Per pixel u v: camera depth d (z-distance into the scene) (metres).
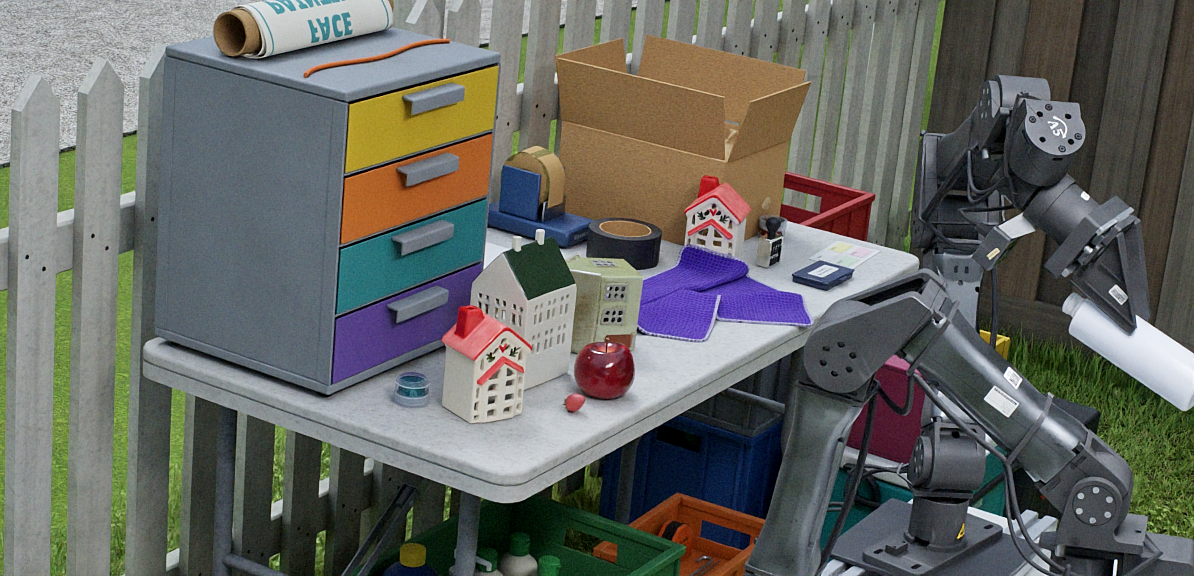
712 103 3.461
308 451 3.493
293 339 2.825
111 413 3.063
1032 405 1.935
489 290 2.909
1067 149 2.151
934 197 2.408
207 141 2.824
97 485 3.075
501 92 3.712
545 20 3.773
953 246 2.449
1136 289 2.237
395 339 2.913
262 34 2.785
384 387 2.888
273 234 2.803
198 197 2.854
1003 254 2.261
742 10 4.385
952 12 5.293
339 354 2.812
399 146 2.811
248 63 2.776
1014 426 1.938
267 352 2.853
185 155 2.849
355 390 2.869
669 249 3.553
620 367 2.898
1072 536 1.940
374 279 2.837
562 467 2.764
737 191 3.568
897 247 5.396
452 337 2.809
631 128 3.569
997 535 2.536
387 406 2.829
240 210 2.822
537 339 2.916
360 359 2.855
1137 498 4.637
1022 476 4.274
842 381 1.952
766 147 3.609
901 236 5.401
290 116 2.745
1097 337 2.223
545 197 3.518
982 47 5.274
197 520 3.291
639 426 2.917
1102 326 2.218
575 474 4.273
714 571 3.663
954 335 1.931
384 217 2.822
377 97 2.745
